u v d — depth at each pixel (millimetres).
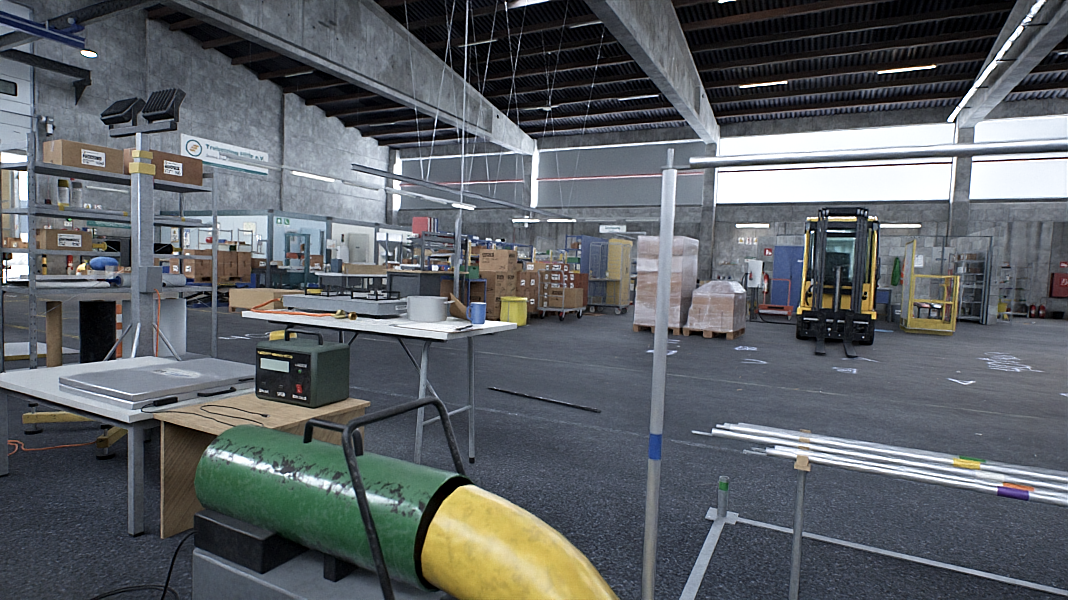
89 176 4283
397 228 23543
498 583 1079
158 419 1976
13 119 16988
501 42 19516
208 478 1447
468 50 20273
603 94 22335
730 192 23888
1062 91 18545
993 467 1529
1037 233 19289
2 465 2503
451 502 1189
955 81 18245
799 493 1589
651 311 9592
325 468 1327
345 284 11209
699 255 24009
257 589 1329
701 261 23980
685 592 1804
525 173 27677
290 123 25582
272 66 23365
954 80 18203
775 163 1149
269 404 2169
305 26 15520
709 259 23827
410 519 1167
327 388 2173
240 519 1422
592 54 19596
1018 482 1444
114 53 19321
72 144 4115
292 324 2875
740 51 18365
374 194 30825
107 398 2082
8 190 16096
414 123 27749
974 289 16205
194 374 2382
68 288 4142
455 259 8825
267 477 1365
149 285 3164
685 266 9541
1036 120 19288
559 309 11070
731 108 22455
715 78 20261
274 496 1335
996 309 14876
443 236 8702
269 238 18147
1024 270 19480
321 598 1263
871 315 8707
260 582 1324
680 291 9376
